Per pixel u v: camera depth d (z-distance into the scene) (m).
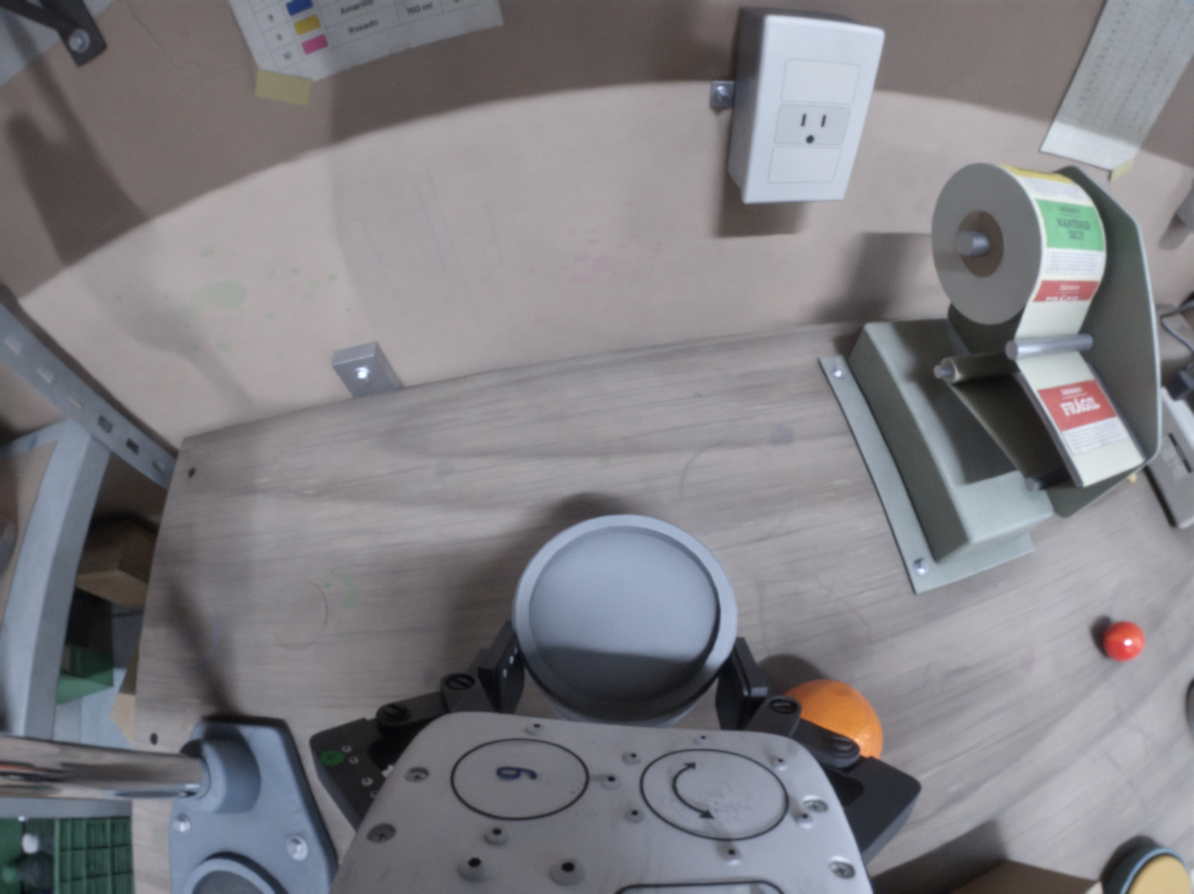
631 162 0.277
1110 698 0.217
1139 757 0.188
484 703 0.128
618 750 0.100
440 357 0.400
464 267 0.327
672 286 0.371
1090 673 0.230
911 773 0.226
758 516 0.322
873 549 0.302
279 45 0.171
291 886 0.196
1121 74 0.186
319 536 0.336
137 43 0.139
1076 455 0.176
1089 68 0.190
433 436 0.373
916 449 0.298
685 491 0.336
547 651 0.171
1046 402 0.192
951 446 0.280
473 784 0.084
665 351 0.399
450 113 0.232
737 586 0.300
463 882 0.059
